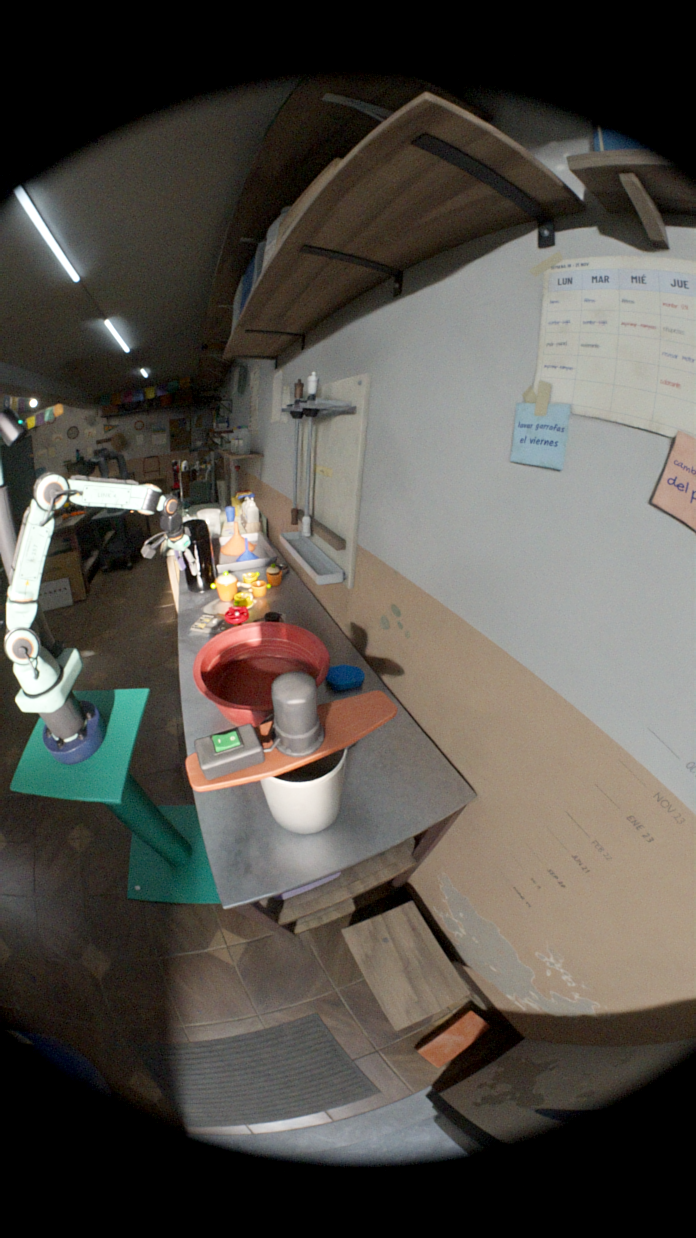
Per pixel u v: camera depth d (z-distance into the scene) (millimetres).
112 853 856
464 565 467
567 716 343
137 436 4881
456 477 441
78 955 408
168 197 349
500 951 467
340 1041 413
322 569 875
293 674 342
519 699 412
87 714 557
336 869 380
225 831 406
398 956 589
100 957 452
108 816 992
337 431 708
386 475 597
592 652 305
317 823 410
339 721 405
